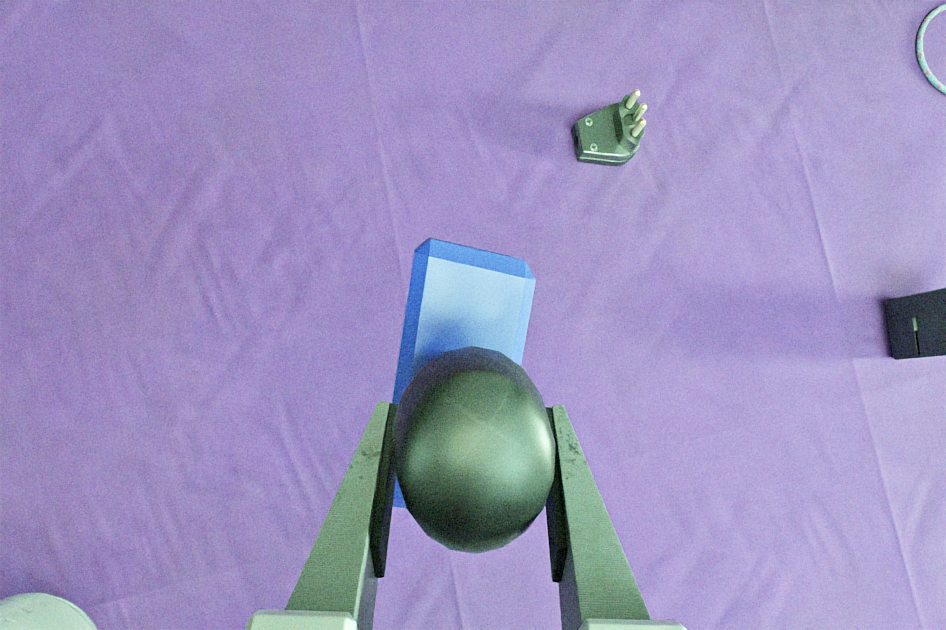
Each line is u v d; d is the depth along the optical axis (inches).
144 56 19.53
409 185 19.54
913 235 20.35
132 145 19.17
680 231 19.89
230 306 18.77
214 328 18.66
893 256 20.22
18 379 18.16
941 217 20.48
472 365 4.40
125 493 17.95
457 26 20.28
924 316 18.08
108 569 17.68
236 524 18.03
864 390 19.63
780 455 19.23
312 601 3.83
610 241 19.72
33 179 18.87
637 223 19.84
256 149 19.39
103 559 17.71
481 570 18.29
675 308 19.58
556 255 19.56
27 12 19.47
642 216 19.88
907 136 20.76
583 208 19.79
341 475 18.38
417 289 6.22
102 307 18.54
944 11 21.38
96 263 18.68
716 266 19.83
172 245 18.88
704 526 18.83
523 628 18.17
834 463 19.30
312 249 19.12
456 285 6.19
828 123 20.65
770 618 18.62
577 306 19.40
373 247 19.24
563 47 20.41
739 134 20.41
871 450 19.41
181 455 18.17
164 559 17.80
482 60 20.19
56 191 18.87
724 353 19.50
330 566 4.02
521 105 20.08
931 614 18.92
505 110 20.03
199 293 18.76
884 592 18.92
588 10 20.62
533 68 20.26
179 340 18.56
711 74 20.61
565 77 20.29
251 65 19.71
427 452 4.17
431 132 19.79
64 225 18.76
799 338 19.71
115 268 18.70
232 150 19.34
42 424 18.05
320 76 19.80
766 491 19.07
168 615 17.63
